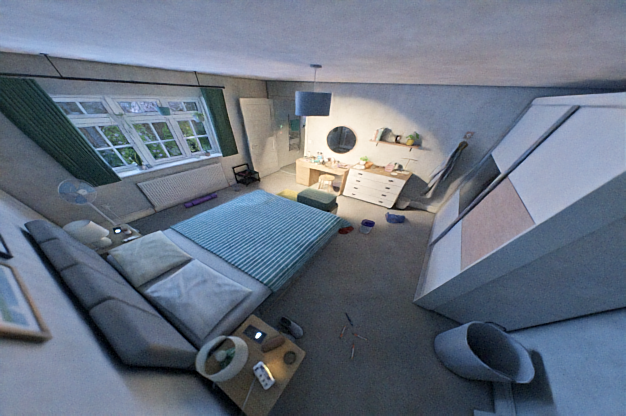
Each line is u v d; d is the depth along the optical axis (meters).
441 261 2.064
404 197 3.630
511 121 2.300
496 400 1.343
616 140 0.888
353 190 3.674
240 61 1.386
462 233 1.968
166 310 1.316
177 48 1.037
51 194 2.141
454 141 2.715
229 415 0.953
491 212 1.638
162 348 0.763
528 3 0.385
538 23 0.475
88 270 0.982
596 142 0.994
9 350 0.435
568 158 1.124
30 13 0.606
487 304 1.492
